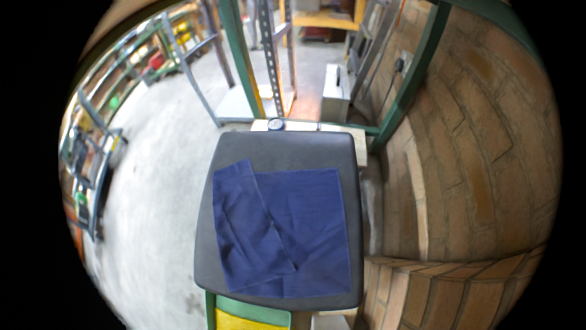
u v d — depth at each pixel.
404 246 0.396
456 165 0.249
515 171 0.085
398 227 0.468
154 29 0.623
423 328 0.087
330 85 0.621
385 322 0.186
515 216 0.067
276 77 0.528
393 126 0.562
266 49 0.424
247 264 0.185
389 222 0.546
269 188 0.248
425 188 0.364
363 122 0.874
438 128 0.324
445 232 0.241
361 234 0.216
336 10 1.248
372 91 0.958
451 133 0.272
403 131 0.531
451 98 0.260
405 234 0.411
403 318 0.148
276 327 0.253
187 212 0.597
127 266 0.307
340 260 0.193
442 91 0.293
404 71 0.437
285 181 0.254
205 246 0.194
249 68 0.428
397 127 0.589
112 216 0.453
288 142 0.294
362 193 0.670
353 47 0.919
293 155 0.280
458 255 0.174
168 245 0.492
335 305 0.157
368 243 0.560
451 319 0.054
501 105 0.111
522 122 0.065
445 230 0.244
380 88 0.800
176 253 0.481
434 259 0.242
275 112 0.770
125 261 0.321
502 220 0.095
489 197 0.140
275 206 0.233
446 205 0.264
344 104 0.604
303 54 1.319
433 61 0.307
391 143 0.640
